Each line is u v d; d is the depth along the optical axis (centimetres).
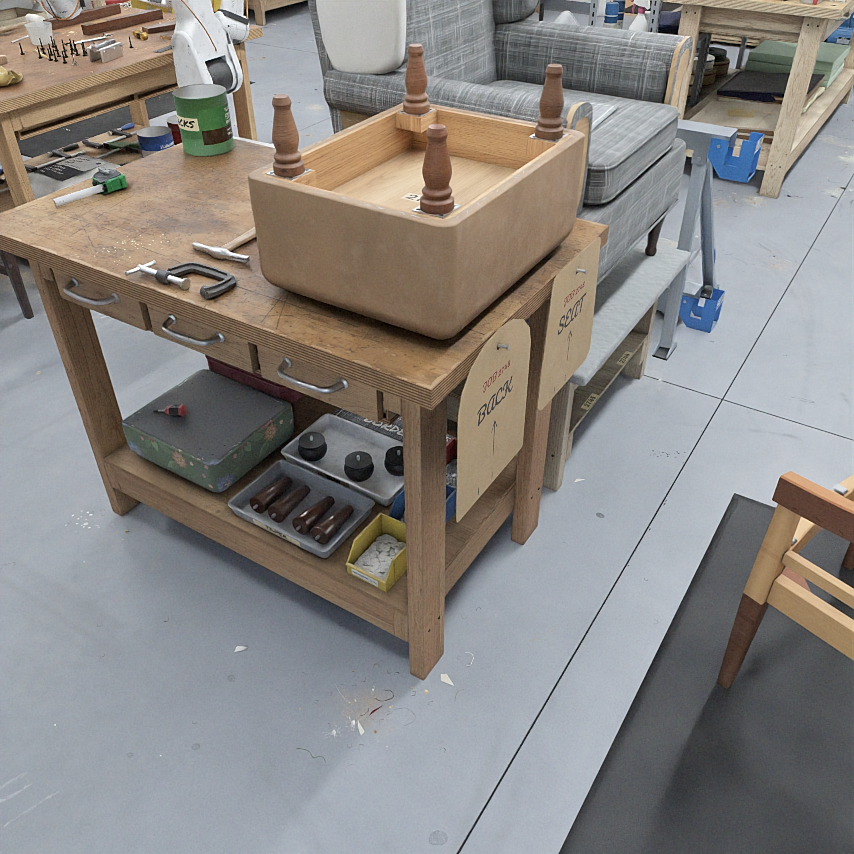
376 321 137.5
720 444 246.4
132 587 202.9
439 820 156.0
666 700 176.0
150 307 160.9
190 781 162.6
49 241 163.5
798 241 358.9
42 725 172.7
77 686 180.2
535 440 192.5
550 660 184.9
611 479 234.0
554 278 150.6
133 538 216.4
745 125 402.3
